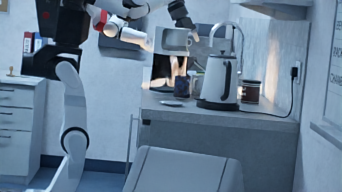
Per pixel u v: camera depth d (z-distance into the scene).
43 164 6.209
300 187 2.991
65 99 3.843
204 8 6.118
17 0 6.067
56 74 3.813
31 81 5.441
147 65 6.153
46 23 3.750
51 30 3.763
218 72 3.236
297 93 3.158
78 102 3.859
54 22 3.756
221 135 3.089
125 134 6.207
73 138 3.840
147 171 2.526
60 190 3.907
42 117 6.056
